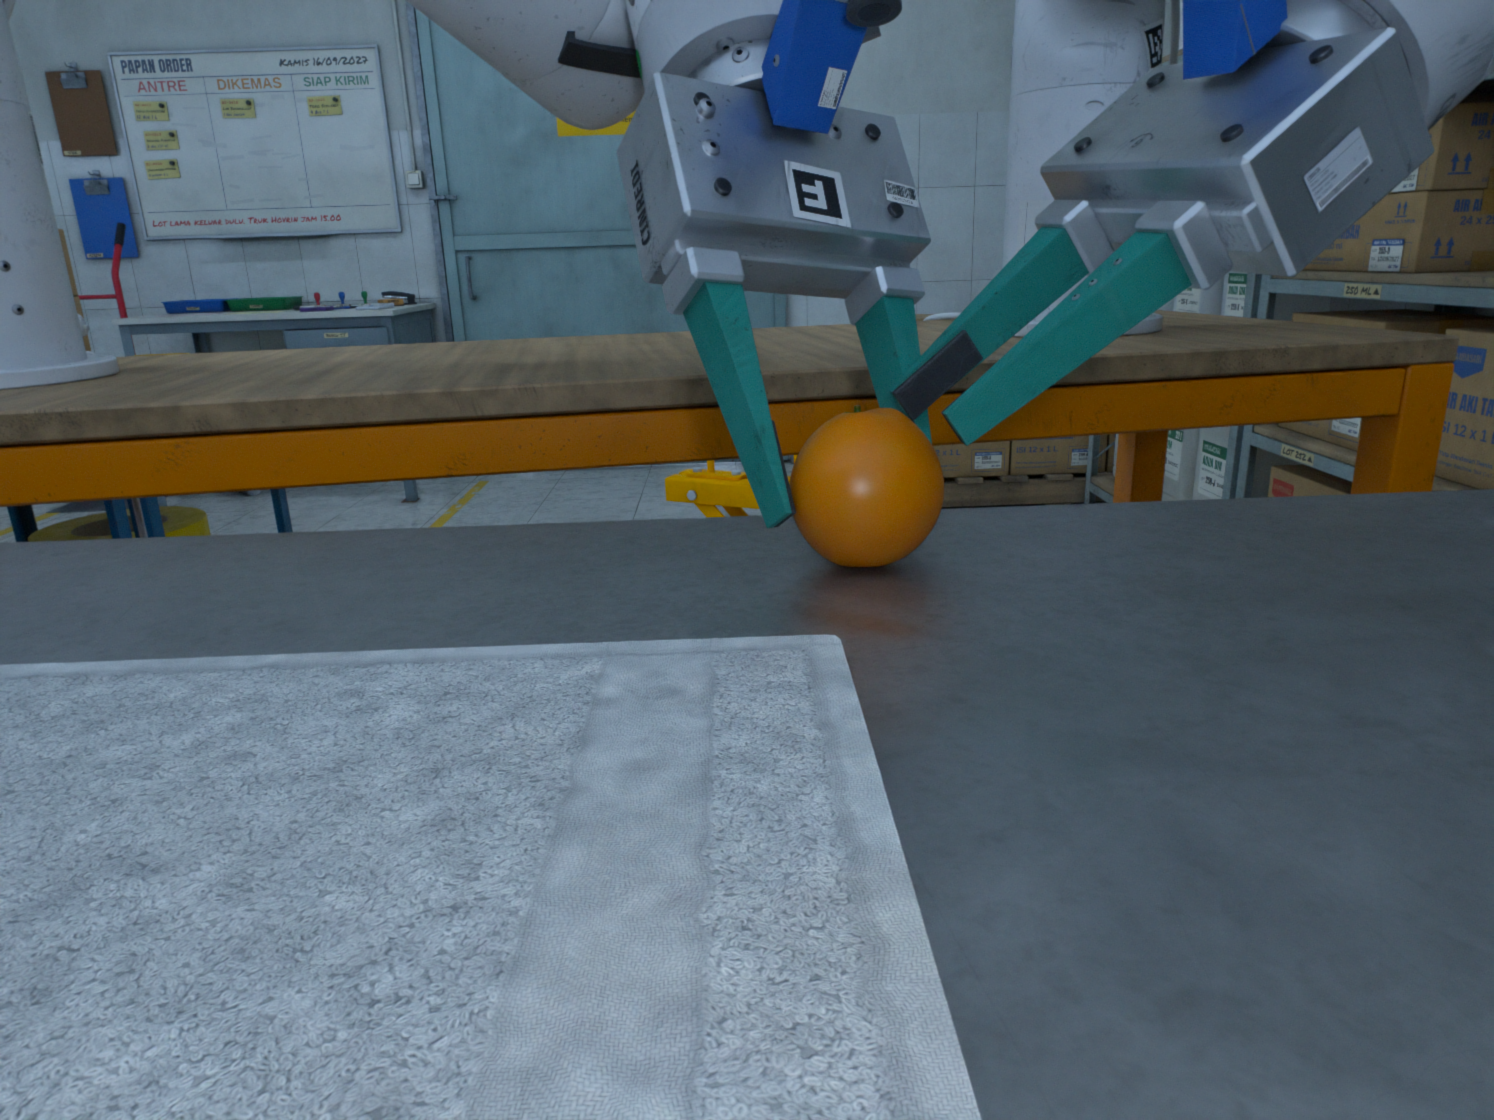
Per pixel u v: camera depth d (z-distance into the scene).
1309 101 0.266
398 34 4.119
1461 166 1.871
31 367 0.573
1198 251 0.285
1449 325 2.014
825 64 0.328
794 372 0.525
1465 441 1.806
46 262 0.580
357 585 0.321
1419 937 0.145
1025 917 0.152
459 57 4.115
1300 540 0.335
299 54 4.135
